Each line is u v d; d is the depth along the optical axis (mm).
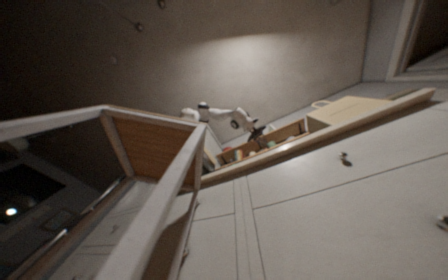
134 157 418
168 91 1699
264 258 249
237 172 563
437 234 156
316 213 270
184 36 1311
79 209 2971
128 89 1677
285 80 1572
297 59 1416
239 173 554
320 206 277
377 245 180
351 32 1219
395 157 268
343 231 218
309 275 195
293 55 1393
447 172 198
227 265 271
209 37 1316
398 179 233
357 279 164
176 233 432
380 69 1245
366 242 190
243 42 1338
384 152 291
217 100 1775
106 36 1295
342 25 1189
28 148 2497
